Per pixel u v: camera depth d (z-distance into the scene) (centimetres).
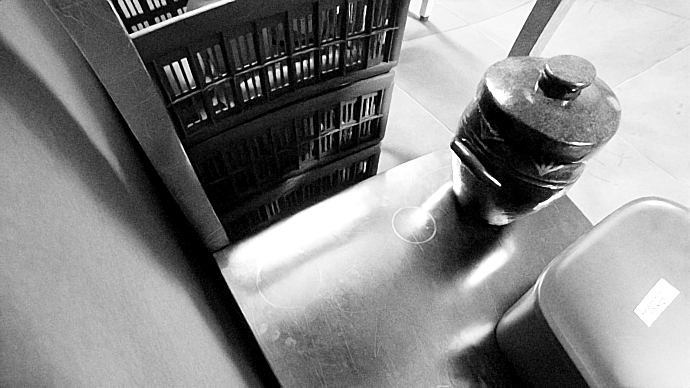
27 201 10.2
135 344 15.2
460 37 104.9
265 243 52.2
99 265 15.1
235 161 49.1
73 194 15.1
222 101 43.1
